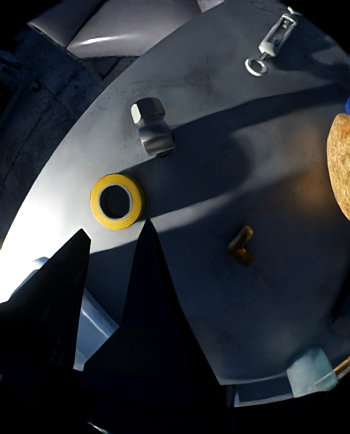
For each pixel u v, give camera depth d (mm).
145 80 227
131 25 535
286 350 265
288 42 187
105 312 282
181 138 235
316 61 186
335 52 173
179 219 251
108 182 236
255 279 251
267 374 279
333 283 236
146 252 81
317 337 254
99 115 242
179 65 218
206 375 67
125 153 246
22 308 70
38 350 71
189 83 221
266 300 254
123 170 250
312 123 207
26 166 1190
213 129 228
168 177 245
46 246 286
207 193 242
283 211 233
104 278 279
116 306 285
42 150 1154
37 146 1154
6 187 1246
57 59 1033
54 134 1125
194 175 240
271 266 246
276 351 267
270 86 208
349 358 719
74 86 1057
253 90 212
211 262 255
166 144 190
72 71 1039
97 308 272
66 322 92
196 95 223
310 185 222
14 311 65
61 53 1022
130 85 230
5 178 1237
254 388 289
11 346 57
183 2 476
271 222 237
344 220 220
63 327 89
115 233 265
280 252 241
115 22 531
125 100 235
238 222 242
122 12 506
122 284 277
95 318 237
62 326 89
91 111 242
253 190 234
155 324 53
